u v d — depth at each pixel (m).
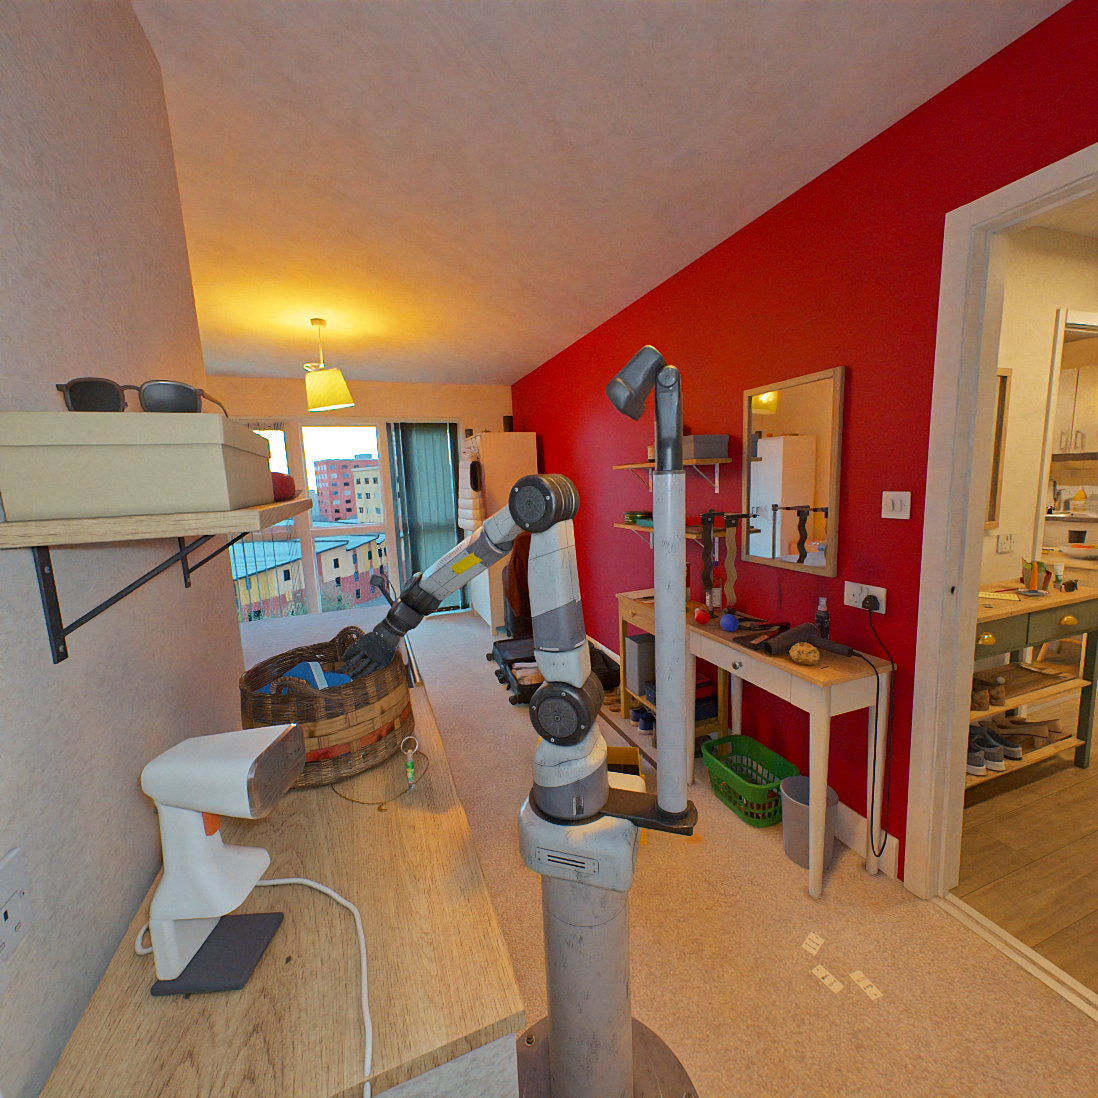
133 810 0.729
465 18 1.099
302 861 0.740
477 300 2.771
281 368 4.144
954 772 1.563
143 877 0.742
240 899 0.558
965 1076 1.154
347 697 0.928
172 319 1.087
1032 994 1.323
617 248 2.215
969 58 1.277
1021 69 1.224
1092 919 1.529
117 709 0.709
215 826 0.574
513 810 2.112
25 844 0.513
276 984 0.560
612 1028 0.929
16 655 0.523
